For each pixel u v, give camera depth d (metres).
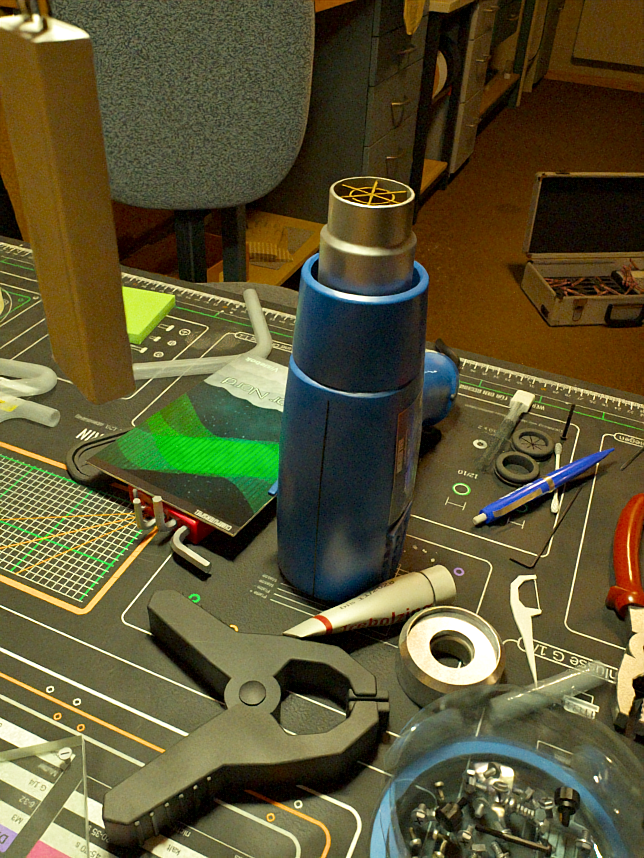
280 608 0.421
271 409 0.542
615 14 4.470
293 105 1.194
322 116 2.161
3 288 0.707
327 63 2.069
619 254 2.393
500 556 0.460
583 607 0.431
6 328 0.649
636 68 4.681
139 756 0.348
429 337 2.133
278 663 0.365
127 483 0.465
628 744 0.363
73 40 0.096
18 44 0.097
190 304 0.697
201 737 0.332
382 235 0.308
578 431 0.566
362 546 0.391
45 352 0.621
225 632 0.378
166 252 1.991
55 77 0.097
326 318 0.324
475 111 3.147
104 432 0.540
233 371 0.581
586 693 0.385
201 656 0.367
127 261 1.857
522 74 4.182
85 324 0.119
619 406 0.595
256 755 0.326
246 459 0.492
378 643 0.405
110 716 0.364
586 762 0.355
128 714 0.365
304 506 0.385
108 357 0.125
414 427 0.370
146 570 0.439
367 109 2.099
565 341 2.150
